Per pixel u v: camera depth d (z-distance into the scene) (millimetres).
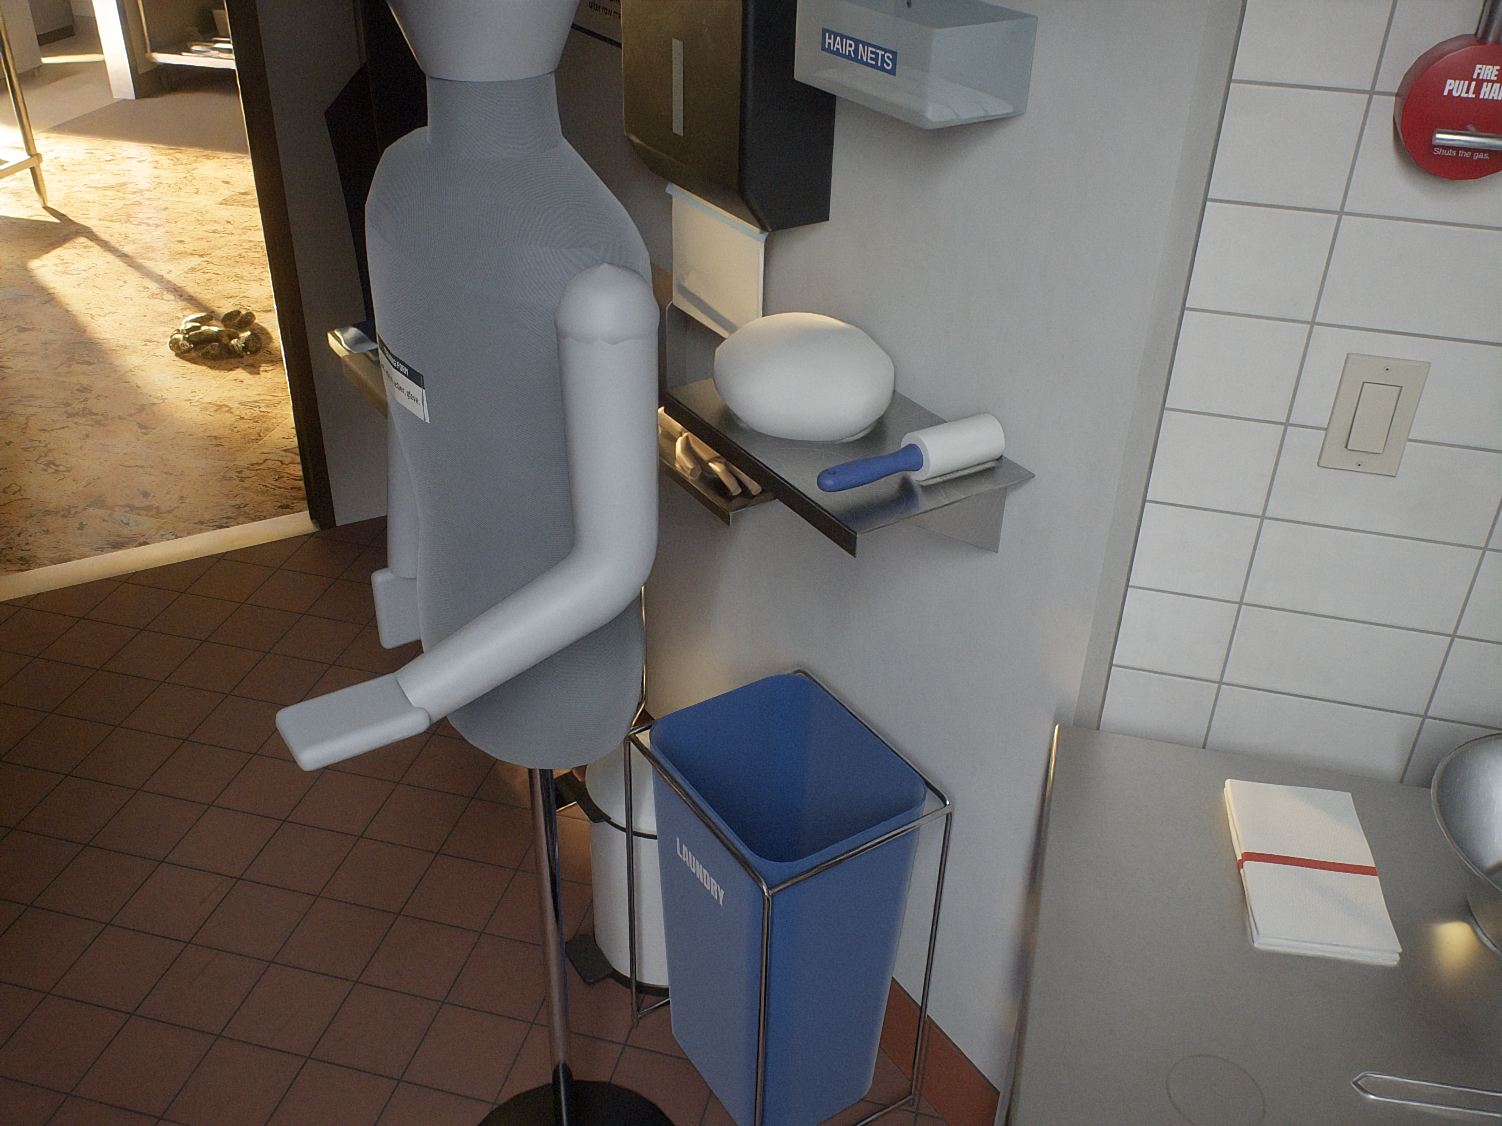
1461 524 1302
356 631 3034
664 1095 2063
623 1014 2186
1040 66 1330
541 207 1076
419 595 1384
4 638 2979
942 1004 1972
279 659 2942
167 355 4214
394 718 1072
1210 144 1236
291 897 2375
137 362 4167
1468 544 1310
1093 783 1376
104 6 6445
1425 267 1193
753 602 2118
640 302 1051
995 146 1411
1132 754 1415
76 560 3243
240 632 3020
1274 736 1471
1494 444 1256
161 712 2783
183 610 3084
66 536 3332
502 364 1105
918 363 1615
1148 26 1212
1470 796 1270
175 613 3074
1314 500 1326
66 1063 2083
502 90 1097
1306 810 1326
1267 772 1397
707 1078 2031
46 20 7516
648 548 1119
